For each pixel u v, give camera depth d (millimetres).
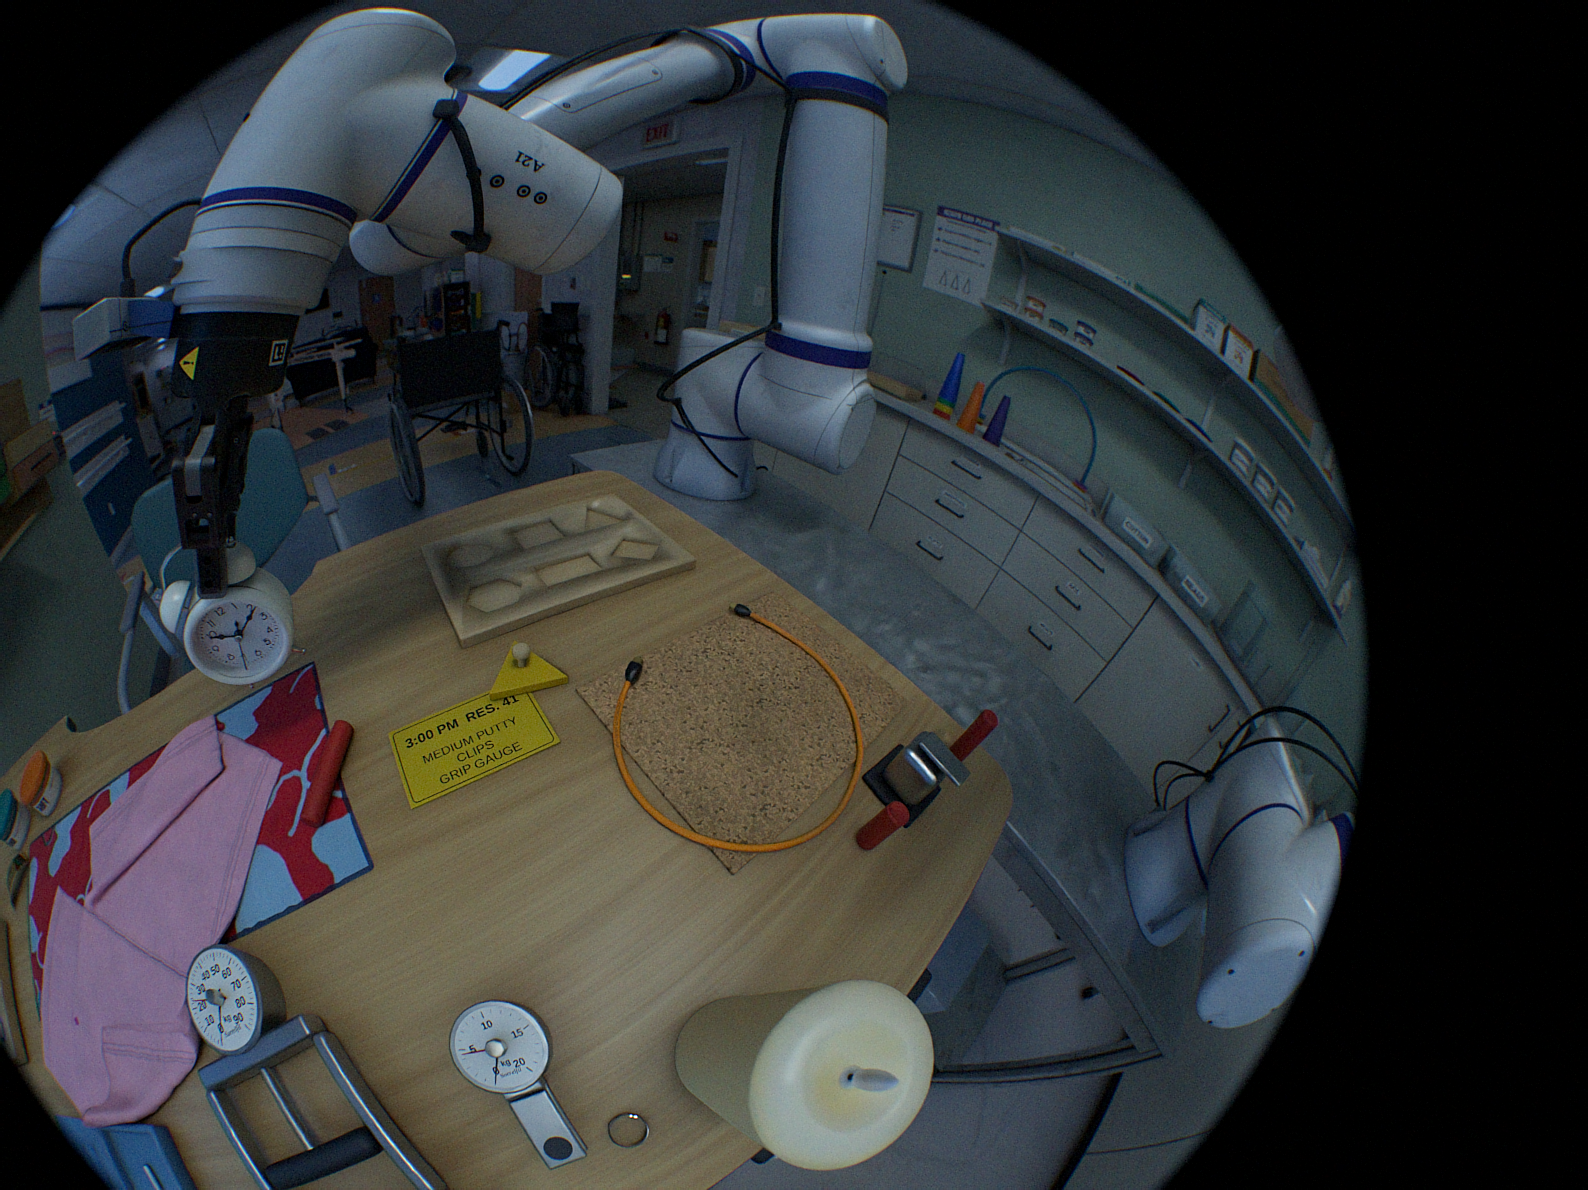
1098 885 283
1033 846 328
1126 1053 160
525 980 223
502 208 146
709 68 147
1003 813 314
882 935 248
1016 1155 344
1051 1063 292
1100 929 247
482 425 2378
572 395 3321
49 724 399
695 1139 159
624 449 878
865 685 404
